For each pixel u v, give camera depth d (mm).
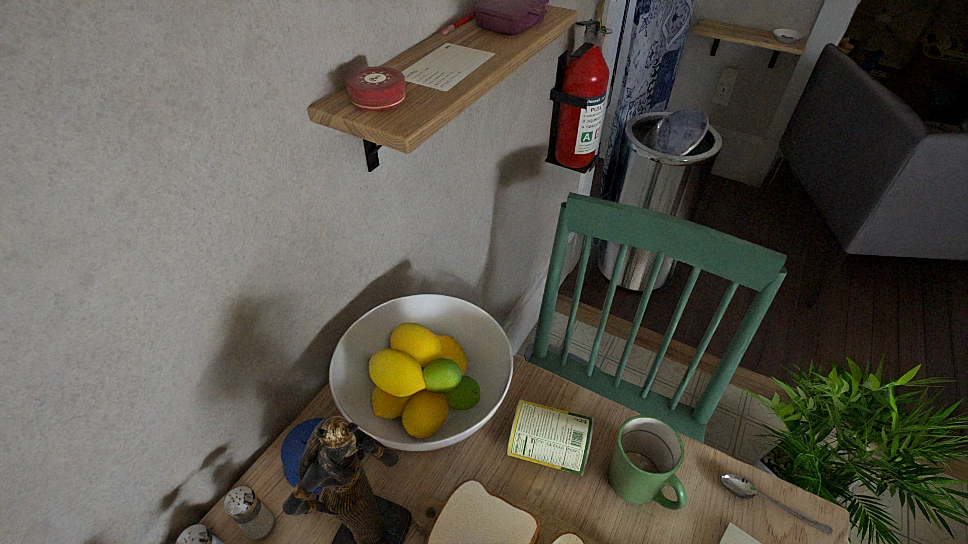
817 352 1783
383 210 781
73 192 399
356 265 771
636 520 656
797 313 1910
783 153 2141
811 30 2020
